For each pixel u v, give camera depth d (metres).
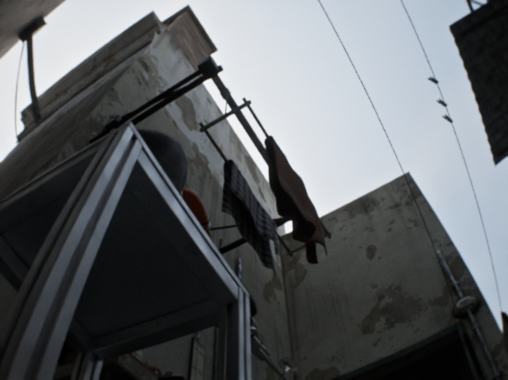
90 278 0.760
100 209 0.469
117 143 0.566
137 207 0.688
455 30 2.168
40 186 0.623
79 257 0.395
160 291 0.775
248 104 1.893
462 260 3.452
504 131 2.483
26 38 4.496
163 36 4.827
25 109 5.212
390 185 4.835
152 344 0.793
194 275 0.756
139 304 0.791
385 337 3.312
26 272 0.738
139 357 1.689
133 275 0.756
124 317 0.809
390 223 4.356
